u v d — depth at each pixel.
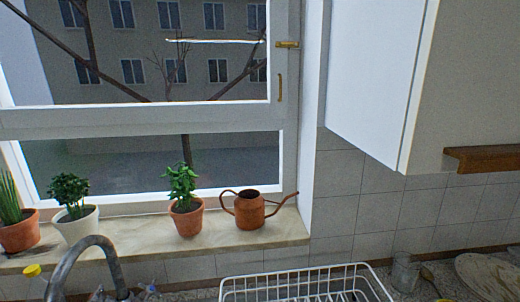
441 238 0.826
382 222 0.764
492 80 0.294
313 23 0.608
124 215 0.905
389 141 0.352
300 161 0.822
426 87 0.284
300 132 0.802
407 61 0.305
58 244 0.711
